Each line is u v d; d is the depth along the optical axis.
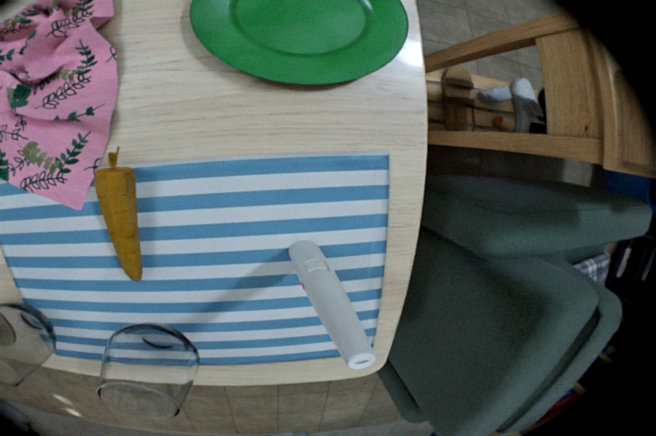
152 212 0.261
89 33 0.189
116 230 0.237
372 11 0.217
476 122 0.784
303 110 0.250
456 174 1.060
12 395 1.266
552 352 0.345
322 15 0.220
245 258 0.280
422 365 0.656
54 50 0.205
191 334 0.301
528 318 0.369
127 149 0.245
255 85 0.240
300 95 0.246
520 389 0.372
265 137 0.254
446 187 0.668
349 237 0.283
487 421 0.405
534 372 0.358
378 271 0.297
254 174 0.260
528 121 0.733
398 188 0.276
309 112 0.251
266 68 0.225
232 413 1.351
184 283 0.283
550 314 0.334
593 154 0.279
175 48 0.223
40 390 1.243
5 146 0.227
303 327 0.309
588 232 0.497
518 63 0.946
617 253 1.347
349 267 0.292
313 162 0.261
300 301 0.299
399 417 1.525
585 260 0.694
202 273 0.281
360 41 0.226
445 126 0.780
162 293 0.284
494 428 0.435
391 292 0.309
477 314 0.494
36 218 0.251
